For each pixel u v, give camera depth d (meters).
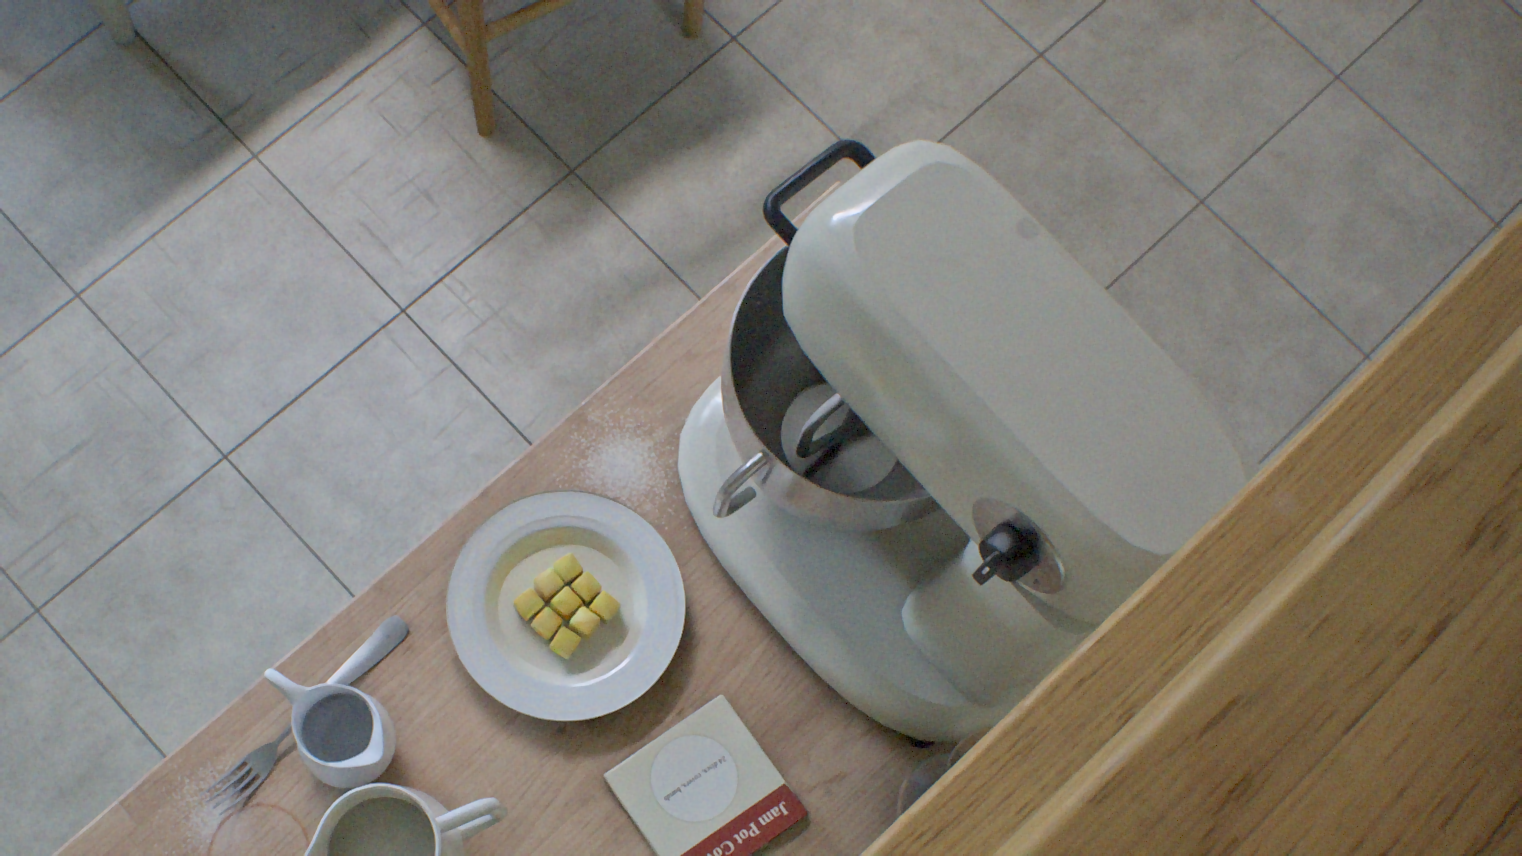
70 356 2.145
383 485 2.112
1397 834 0.294
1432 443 0.313
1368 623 0.303
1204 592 0.617
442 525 1.161
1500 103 2.291
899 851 0.591
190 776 1.113
